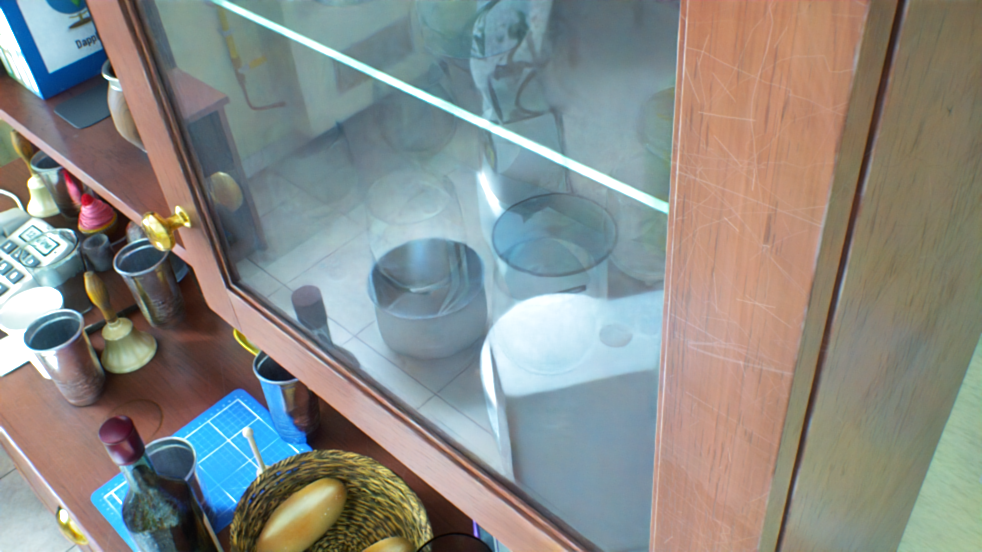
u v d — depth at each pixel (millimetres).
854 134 270
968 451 695
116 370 1356
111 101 946
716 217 316
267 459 1213
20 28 1046
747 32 267
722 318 342
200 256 764
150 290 1355
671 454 416
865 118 271
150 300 1368
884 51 259
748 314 330
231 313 789
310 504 1097
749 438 369
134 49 619
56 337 1301
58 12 1069
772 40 262
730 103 285
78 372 1272
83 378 1283
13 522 2230
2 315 1311
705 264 332
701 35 279
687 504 429
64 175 1566
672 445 411
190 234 752
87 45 1110
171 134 665
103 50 1127
